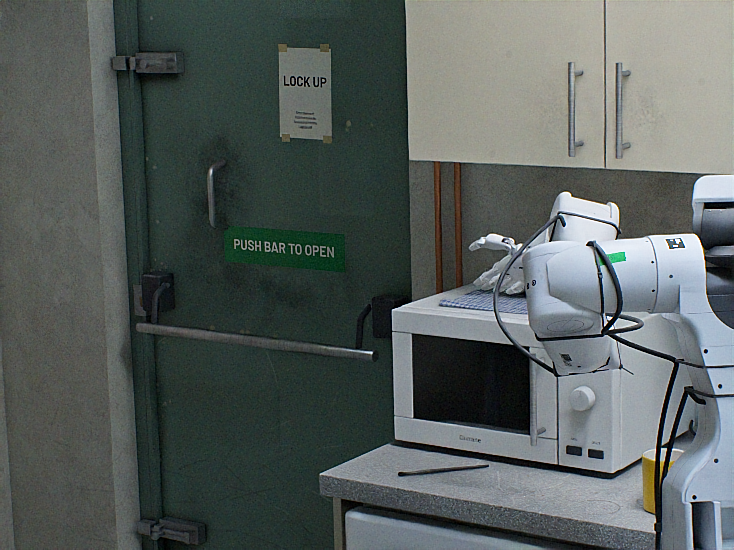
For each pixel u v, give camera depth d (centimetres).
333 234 390.9
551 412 305.0
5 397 445.9
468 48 312.8
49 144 421.6
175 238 418.9
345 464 315.2
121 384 427.6
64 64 414.3
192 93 408.2
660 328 311.9
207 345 418.6
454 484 301.0
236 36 397.7
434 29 316.3
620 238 336.0
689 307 213.8
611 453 299.4
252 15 394.1
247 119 399.9
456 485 300.4
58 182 422.0
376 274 385.9
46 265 429.2
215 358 417.8
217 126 405.4
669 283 213.4
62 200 422.2
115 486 428.6
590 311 216.2
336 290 393.2
